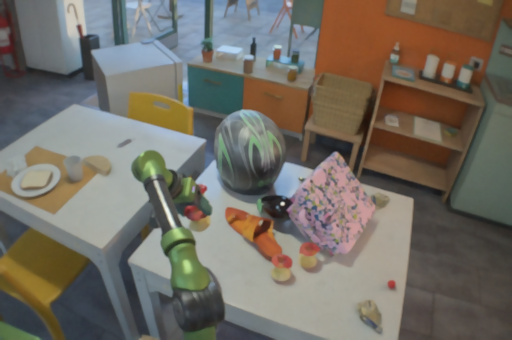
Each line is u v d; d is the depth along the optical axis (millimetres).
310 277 1071
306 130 2710
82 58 3769
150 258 1087
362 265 1116
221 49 3223
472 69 2131
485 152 2100
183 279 587
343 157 2954
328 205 1109
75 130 1639
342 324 944
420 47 2389
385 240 1207
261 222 1246
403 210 1335
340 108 2539
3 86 3727
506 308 1809
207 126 3204
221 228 1212
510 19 2007
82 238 1123
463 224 2381
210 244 1152
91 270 1902
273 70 3072
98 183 1348
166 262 1080
